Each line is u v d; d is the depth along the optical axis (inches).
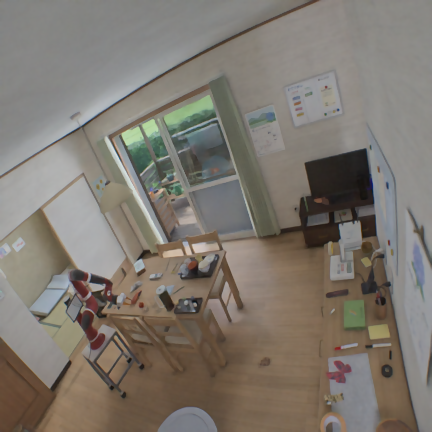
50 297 219.56
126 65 56.67
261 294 128.66
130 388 113.91
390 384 43.66
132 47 42.92
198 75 131.26
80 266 162.59
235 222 171.57
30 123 51.89
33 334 127.00
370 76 41.74
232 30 92.10
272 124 130.66
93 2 19.24
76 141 169.94
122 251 196.90
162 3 28.54
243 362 103.00
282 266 137.56
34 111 44.00
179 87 138.00
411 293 33.63
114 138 172.38
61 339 166.80
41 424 114.05
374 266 66.47
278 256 145.11
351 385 47.04
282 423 77.77
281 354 98.52
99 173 185.35
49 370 130.87
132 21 29.46
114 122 163.93
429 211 23.48
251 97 127.78
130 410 104.13
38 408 117.21
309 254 135.37
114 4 21.89
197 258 117.17
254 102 128.51
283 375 91.23
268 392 88.49
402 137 29.41
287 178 142.24
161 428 71.13
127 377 119.96
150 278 123.11
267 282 133.31
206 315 106.96
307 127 125.05
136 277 130.31
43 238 246.39
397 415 39.49
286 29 106.48
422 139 22.29
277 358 97.91
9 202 125.68
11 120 38.94
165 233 208.54
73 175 165.32
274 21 106.50
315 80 112.66
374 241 73.67
